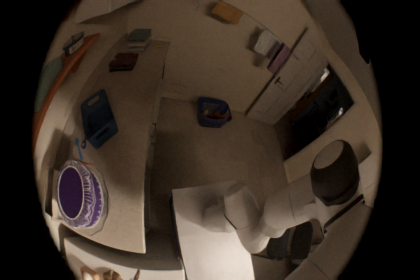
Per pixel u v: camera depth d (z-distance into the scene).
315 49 1.080
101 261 0.210
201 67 1.611
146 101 0.726
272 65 1.186
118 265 0.248
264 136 2.473
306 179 0.207
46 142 0.157
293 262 1.153
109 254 0.295
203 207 0.648
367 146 0.482
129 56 0.793
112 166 0.481
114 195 0.429
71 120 0.385
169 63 1.480
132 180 0.502
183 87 1.865
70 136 0.384
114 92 0.656
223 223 0.416
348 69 0.726
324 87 2.059
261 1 0.824
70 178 0.184
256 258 1.261
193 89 1.926
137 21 0.890
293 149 2.796
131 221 0.415
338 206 0.073
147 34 0.874
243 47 1.379
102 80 0.650
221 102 2.034
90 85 0.554
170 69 1.561
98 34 0.301
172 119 1.824
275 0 0.764
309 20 0.806
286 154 2.549
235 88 1.988
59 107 0.256
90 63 0.491
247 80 1.855
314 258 0.054
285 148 2.635
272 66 1.202
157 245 0.660
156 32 1.083
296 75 1.581
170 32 1.128
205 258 0.508
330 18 0.391
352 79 0.689
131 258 0.355
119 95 0.663
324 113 2.900
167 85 1.780
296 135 3.228
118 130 0.571
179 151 1.643
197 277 0.436
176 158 1.583
